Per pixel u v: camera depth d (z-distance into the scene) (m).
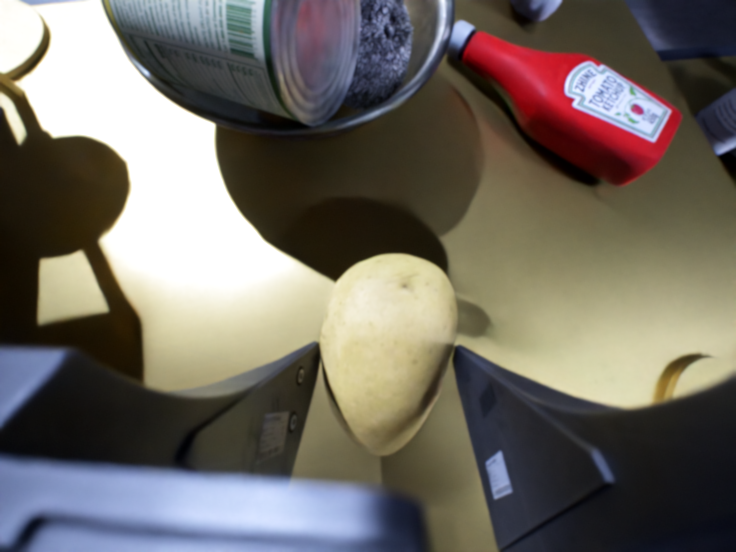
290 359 0.106
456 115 0.278
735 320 0.246
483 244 0.245
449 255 0.240
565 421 0.058
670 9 2.023
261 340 0.211
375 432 0.126
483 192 0.258
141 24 0.135
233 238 0.228
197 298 0.214
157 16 0.129
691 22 2.006
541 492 0.065
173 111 0.253
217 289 0.217
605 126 0.229
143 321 0.207
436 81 0.287
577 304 0.238
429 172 0.259
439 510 0.192
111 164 0.236
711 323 0.244
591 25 0.328
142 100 0.254
